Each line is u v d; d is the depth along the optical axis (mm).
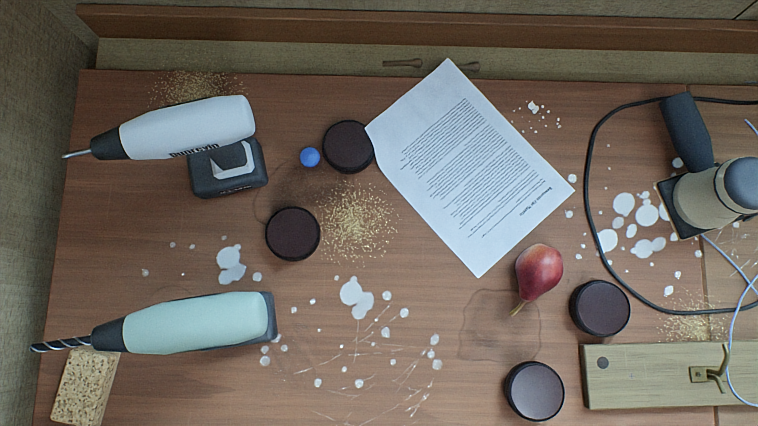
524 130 816
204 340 547
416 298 769
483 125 817
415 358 754
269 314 722
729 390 728
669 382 730
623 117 821
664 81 880
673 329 763
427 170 802
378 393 745
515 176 802
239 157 702
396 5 810
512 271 777
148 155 597
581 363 749
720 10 802
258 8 819
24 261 802
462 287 772
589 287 744
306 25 834
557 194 796
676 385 729
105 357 727
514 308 767
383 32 849
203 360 752
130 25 847
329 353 754
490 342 758
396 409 741
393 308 766
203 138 591
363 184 800
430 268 777
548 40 861
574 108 823
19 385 797
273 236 755
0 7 739
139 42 889
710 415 741
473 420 739
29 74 803
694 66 885
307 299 768
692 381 727
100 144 590
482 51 888
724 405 726
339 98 824
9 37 758
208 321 542
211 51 886
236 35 870
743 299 771
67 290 769
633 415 741
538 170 803
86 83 827
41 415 737
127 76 829
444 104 823
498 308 767
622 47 878
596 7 802
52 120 861
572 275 776
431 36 858
